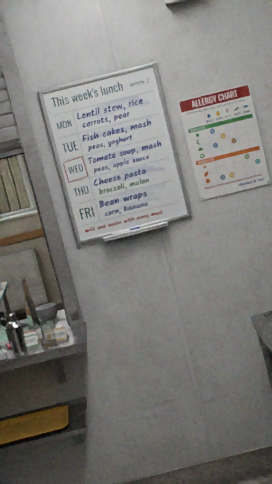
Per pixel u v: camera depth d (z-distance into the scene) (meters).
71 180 3.656
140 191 3.678
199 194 3.700
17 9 3.542
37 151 3.598
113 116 3.621
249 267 3.770
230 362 3.836
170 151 3.657
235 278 3.775
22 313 7.953
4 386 3.801
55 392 3.817
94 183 3.663
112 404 3.840
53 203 3.680
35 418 3.767
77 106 3.607
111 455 3.879
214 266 3.761
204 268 3.760
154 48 3.596
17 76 3.544
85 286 3.746
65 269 3.686
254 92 3.647
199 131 3.656
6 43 3.520
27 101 3.605
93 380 3.817
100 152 3.643
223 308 3.794
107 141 3.637
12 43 3.563
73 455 3.869
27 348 3.557
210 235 3.738
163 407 3.854
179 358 3.821
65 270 3.686
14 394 3.809
